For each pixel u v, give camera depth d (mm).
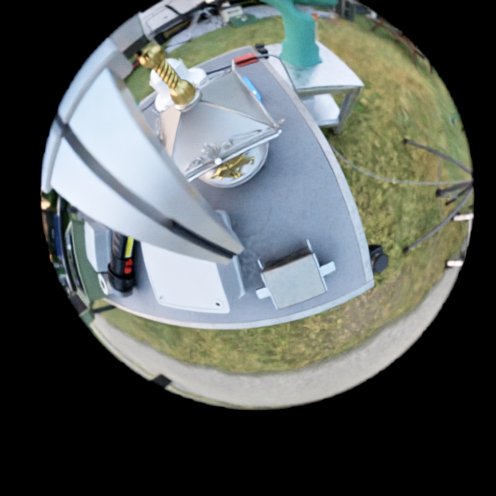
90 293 122
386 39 866
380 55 811
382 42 845
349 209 143
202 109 78
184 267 113
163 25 1527
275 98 183
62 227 212
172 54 1468
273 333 618
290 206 155
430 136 588
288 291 113
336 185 150
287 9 178
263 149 134
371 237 629
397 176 638
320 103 651
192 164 87
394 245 582
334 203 147
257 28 1194
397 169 650
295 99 177
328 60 407
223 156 87
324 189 152
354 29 980
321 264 138
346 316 559
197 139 83
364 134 726
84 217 261
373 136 713
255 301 142
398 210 613
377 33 908
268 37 1084
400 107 691
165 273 115
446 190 331
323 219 147
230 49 1107
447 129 497
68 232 172
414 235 547
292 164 162
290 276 116
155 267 118
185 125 80
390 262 569
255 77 198
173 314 154
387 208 633
